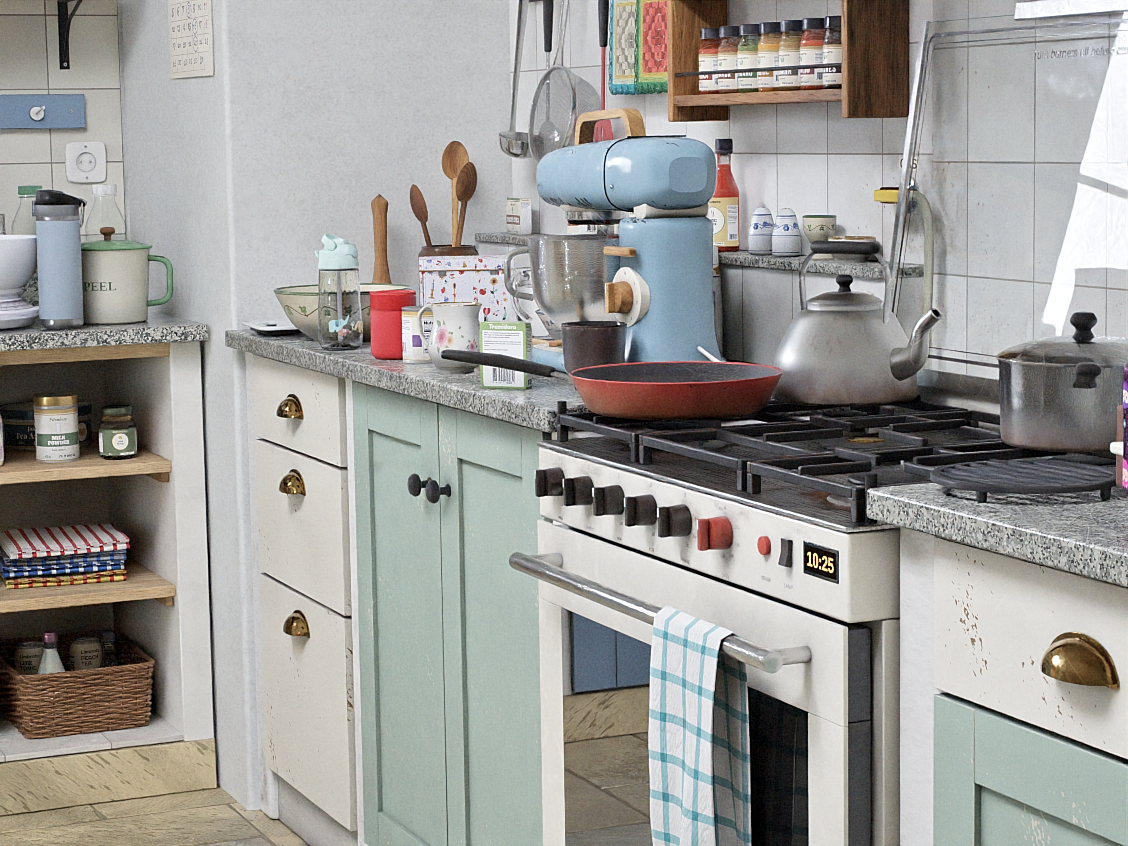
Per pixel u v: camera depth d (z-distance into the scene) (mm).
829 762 2393
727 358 3648
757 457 2841
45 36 4901
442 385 3364
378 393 3690
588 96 4212
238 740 4510
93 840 4304
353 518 3862
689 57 3707
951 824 2283
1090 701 2068
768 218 3578
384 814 3804
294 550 4136
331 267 3876
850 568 2346
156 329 4448
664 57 3842
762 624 2503
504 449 3241
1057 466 2342
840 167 3448
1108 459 2598
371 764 3833
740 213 3732
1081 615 2072
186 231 4616
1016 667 2167
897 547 2365
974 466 2358
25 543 4588
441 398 3369
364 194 4446
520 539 3230
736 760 2515
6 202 4903
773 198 3633
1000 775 2202
